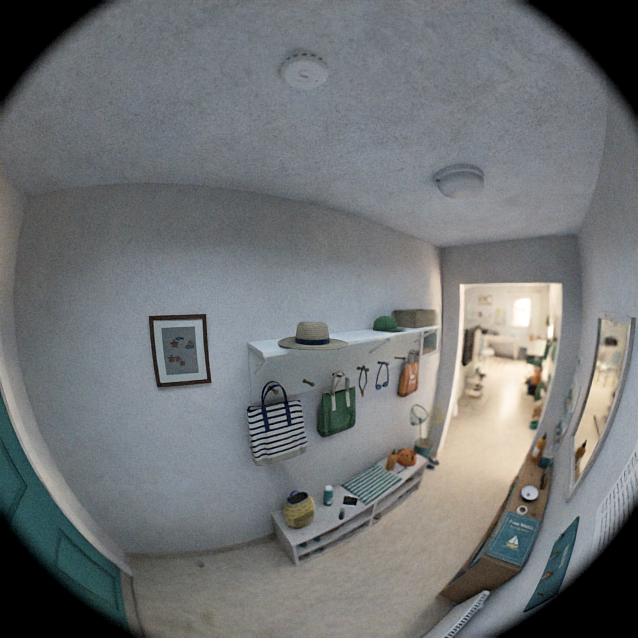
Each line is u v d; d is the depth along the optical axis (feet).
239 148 1.998
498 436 6.492
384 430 5.268
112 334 2.145
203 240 2.835
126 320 2.270
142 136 1.310
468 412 9.325
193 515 2.535
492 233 4.283
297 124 1.677
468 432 7.557
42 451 0.917
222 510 2.880
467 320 22.384
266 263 3.390
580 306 2.673
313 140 1.960
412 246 5.551
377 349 4.766
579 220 1.918
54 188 1.217
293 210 3.596
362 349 4.506
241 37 0.561
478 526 2.660
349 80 1.069
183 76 0.782
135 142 1.351
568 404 2.382
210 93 1.073
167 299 2.602
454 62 0.608
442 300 6.637
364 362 4.559
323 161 2.399
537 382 8.675
